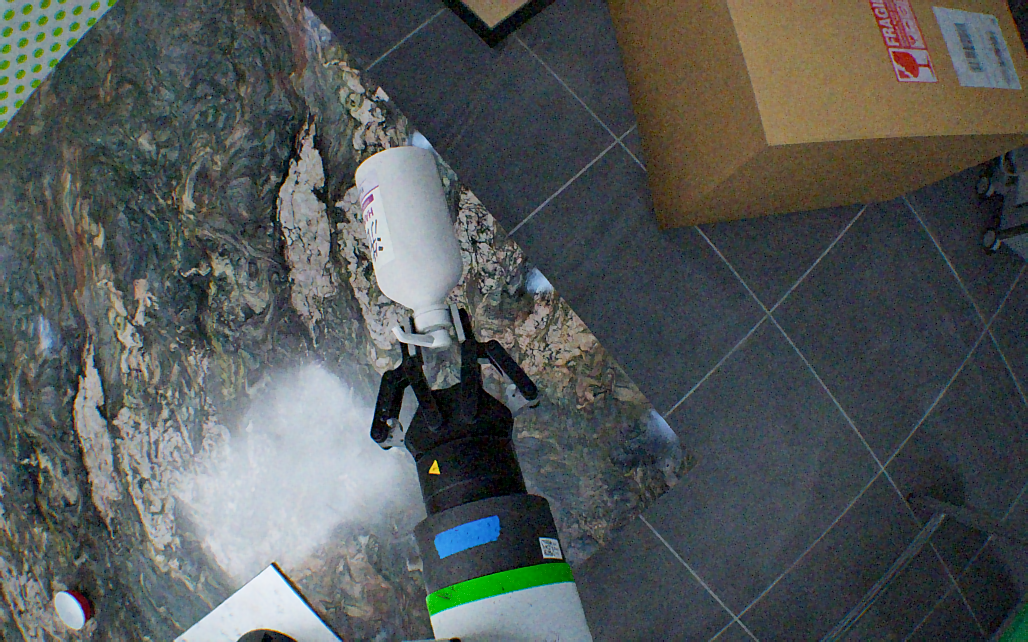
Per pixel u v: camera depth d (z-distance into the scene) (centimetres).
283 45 95.7
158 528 90.6
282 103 95.1
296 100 95.1
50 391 91.8
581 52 171.0
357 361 92.6
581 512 91.4
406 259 52.0
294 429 91.9
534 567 39.1
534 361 92.8
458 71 170.4
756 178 114.9
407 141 94.7
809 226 168.3
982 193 165.3
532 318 93.2
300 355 92.6
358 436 91.9
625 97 170.2
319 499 91.3
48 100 95.3
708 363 165.8
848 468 164.0
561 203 168.2
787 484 163.7
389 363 92.6
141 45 95.9
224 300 93.1
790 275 167.4
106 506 90.7
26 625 88.5
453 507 41.2
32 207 93.9
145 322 92.8
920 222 168.7
